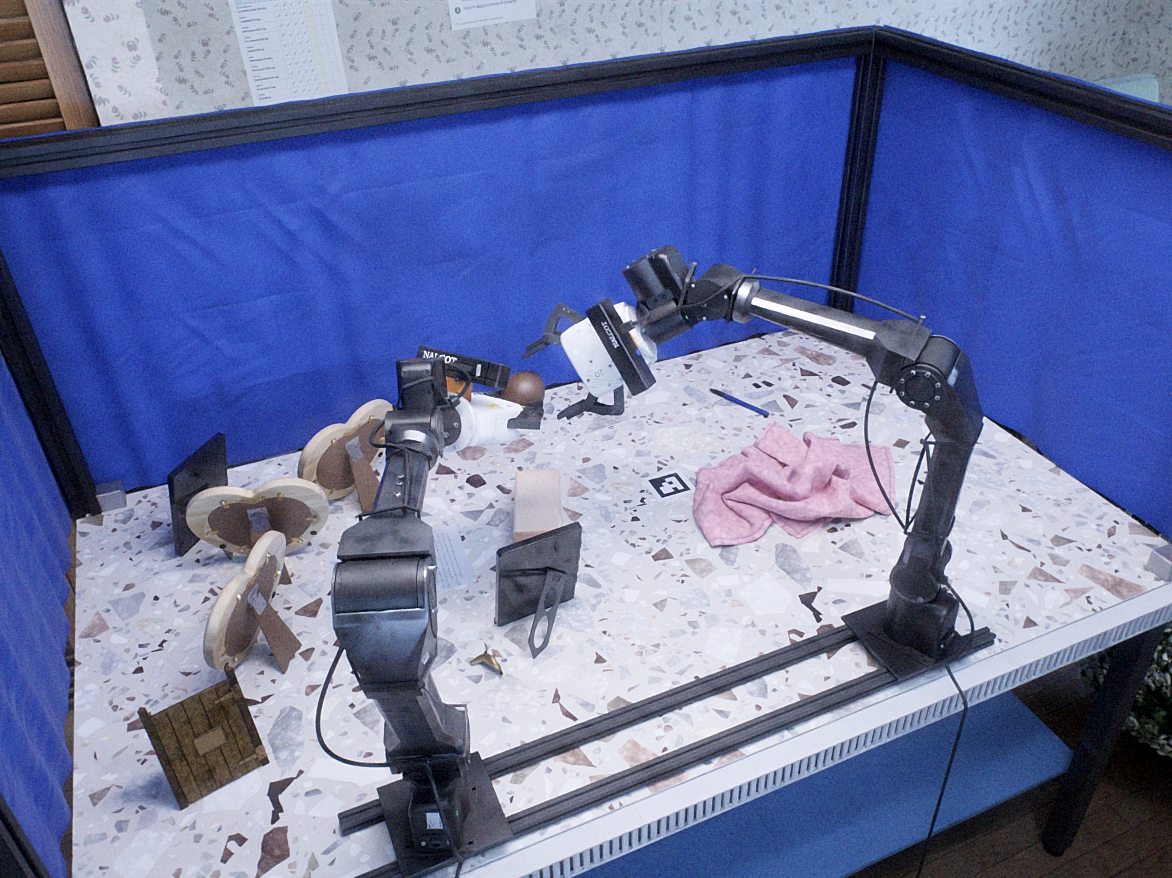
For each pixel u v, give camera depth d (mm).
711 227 1898
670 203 1832
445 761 1020
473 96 1537
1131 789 1995
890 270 1981
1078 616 1380
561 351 1911
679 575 1471
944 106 1723
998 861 1871
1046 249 1600
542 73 1580
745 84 1773
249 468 1732
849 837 1667
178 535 1500
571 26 2399
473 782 1139
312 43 2171
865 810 1710
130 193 1441
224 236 1529
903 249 1930
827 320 1128
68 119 1468
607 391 1283
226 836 1122
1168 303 1415
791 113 1841
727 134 1811
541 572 1341
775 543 1527
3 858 804
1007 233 1654
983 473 1666
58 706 1253
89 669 1342
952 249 1792
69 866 1911
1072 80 1473
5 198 1379
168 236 1497
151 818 1145
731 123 1804
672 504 1616
